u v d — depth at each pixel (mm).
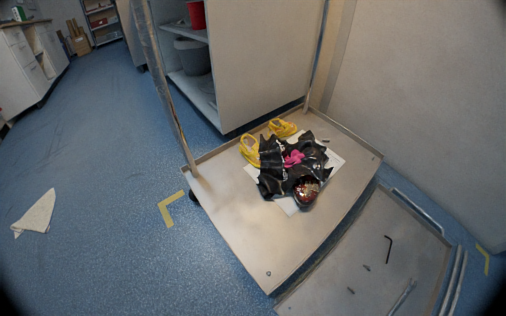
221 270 423
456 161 410
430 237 422
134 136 819
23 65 844
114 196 569
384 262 400
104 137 814
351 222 512
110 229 474
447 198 468
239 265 435
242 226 411
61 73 1794
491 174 296
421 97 460
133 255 426
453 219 449
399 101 539
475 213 362
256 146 545
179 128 375
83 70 1840
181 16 944
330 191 477
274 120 626
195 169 490
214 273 416
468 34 247
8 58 677
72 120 947
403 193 574
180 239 482
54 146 754
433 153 485
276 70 669
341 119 814
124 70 1572
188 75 1074
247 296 372
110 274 368
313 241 378
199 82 1003
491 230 298
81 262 370
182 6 904
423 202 531
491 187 299
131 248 441
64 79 1698
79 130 862
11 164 614
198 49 935
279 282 309
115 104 1062
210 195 472
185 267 422
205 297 365
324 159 521
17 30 728
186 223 522
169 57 1068
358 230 489
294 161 507
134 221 509
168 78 1314
